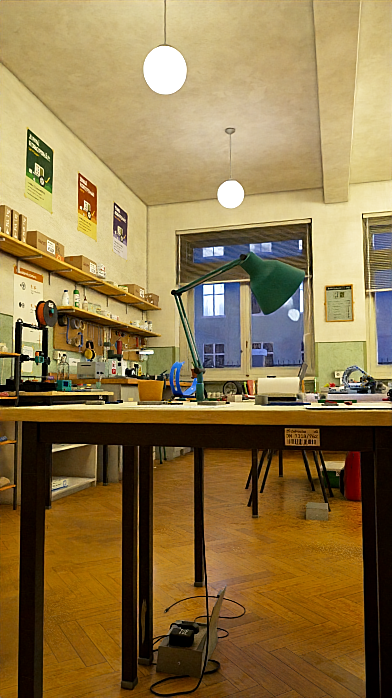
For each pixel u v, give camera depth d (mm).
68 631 1587
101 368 4545
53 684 1294
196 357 1408
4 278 3914
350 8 3088
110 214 5843
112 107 4572
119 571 2124
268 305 1323
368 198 6225
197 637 1442
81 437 876
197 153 5471
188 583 1988
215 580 2019
